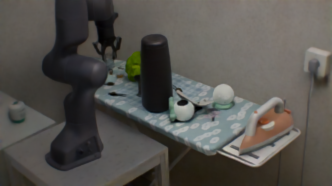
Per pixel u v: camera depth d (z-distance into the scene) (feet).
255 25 6.732
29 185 7.158
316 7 6.028
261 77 6.984
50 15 8.358
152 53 6.430
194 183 8.866
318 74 6.198
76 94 5.915
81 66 5.762
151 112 6.860
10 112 7.034
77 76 5.779
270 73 6.853
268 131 6.146
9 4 7.757
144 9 8.101
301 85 6.582
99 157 6.318
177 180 9.173
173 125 6.559
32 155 6.430
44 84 8.687
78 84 5.825
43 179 5.992
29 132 6.905
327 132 6.574
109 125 6.995
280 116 6.319
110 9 7.055
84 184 5.883
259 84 7.054
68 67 5.826
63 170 6.116
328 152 6.678
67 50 5.855
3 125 7.087
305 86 6.545
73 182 5.923
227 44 7.185
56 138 6.273
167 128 6.501
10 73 8.132
